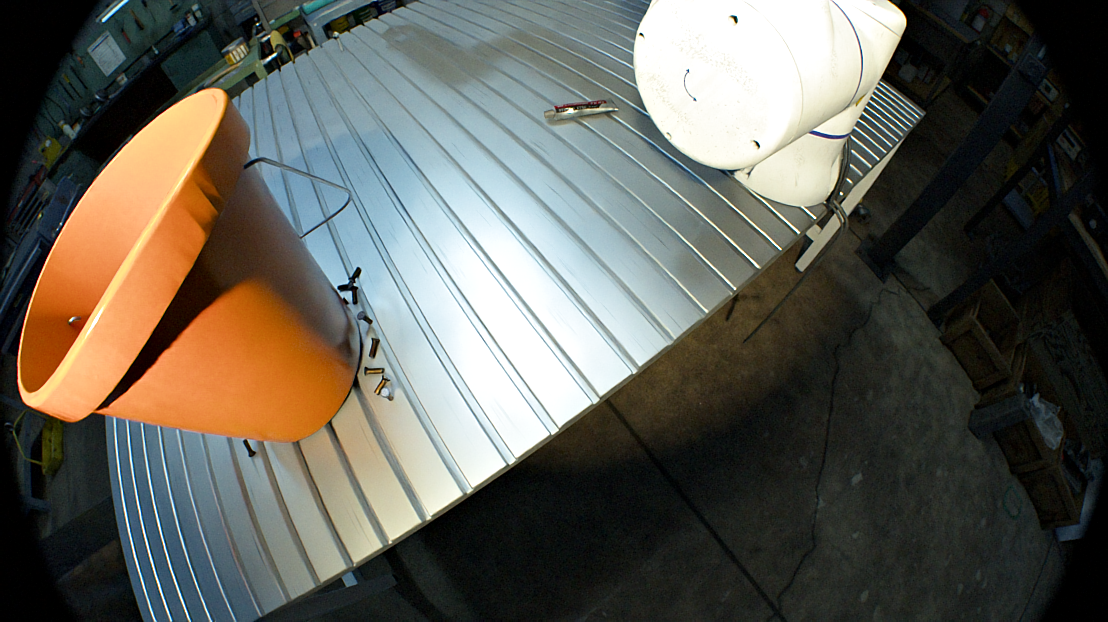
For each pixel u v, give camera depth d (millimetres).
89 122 1423
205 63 2022
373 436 342
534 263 416
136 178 196
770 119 216
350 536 301
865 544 894
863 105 307
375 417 363
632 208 444
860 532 914
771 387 1151
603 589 931
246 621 252
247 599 263
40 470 976
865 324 1224
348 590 707
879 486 969
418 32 743
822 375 1154
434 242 436
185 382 164
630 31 676
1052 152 636
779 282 1316
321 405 317
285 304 237
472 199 463
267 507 310
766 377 1166
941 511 883
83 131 1392
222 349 183
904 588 795
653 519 1009
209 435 342
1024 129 1753
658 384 1180
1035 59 310
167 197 116
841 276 1318
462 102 566
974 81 2199
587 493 1052
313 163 532
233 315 185
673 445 1097
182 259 131
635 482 1058
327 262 436
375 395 360
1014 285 1055
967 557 776
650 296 393
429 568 968
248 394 222
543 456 1104
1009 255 741
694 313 382
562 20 713
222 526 297
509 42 666
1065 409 761
